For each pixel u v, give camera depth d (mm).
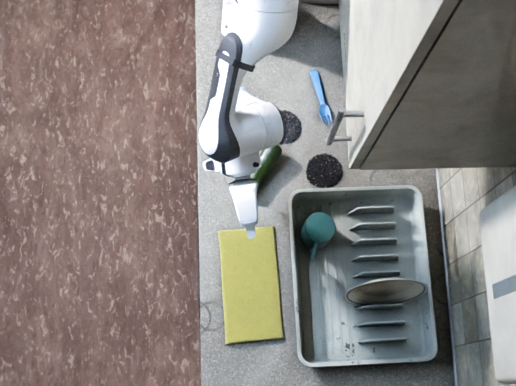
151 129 3008
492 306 1289
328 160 2053
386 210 1987
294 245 1929
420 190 2050
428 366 1943
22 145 2969
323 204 2017
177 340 2824
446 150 1377
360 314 1954
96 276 2865
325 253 1986
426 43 955
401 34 1043
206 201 2016
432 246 2016
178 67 3074
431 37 939
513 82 1082
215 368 1918
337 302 1958
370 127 1264
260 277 1967
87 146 2980
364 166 1456
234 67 1472
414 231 2005
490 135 1304
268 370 1923
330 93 2103
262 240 1988
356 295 1893
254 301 1952
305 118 2083
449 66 1021
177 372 2797
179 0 3142
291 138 2061
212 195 2021
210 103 1536
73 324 2820
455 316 1934
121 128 3003
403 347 1940
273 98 2092
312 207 2013
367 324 1904
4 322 2811
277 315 1948
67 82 3037
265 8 1435
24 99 3013
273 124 1588
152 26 3110
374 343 1939
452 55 988
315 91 2102
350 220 2010
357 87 1371
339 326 1944
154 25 3111
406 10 1013
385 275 1966
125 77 3053
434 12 886
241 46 1461
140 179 2959
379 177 2054
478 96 1129
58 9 3108
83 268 2870
